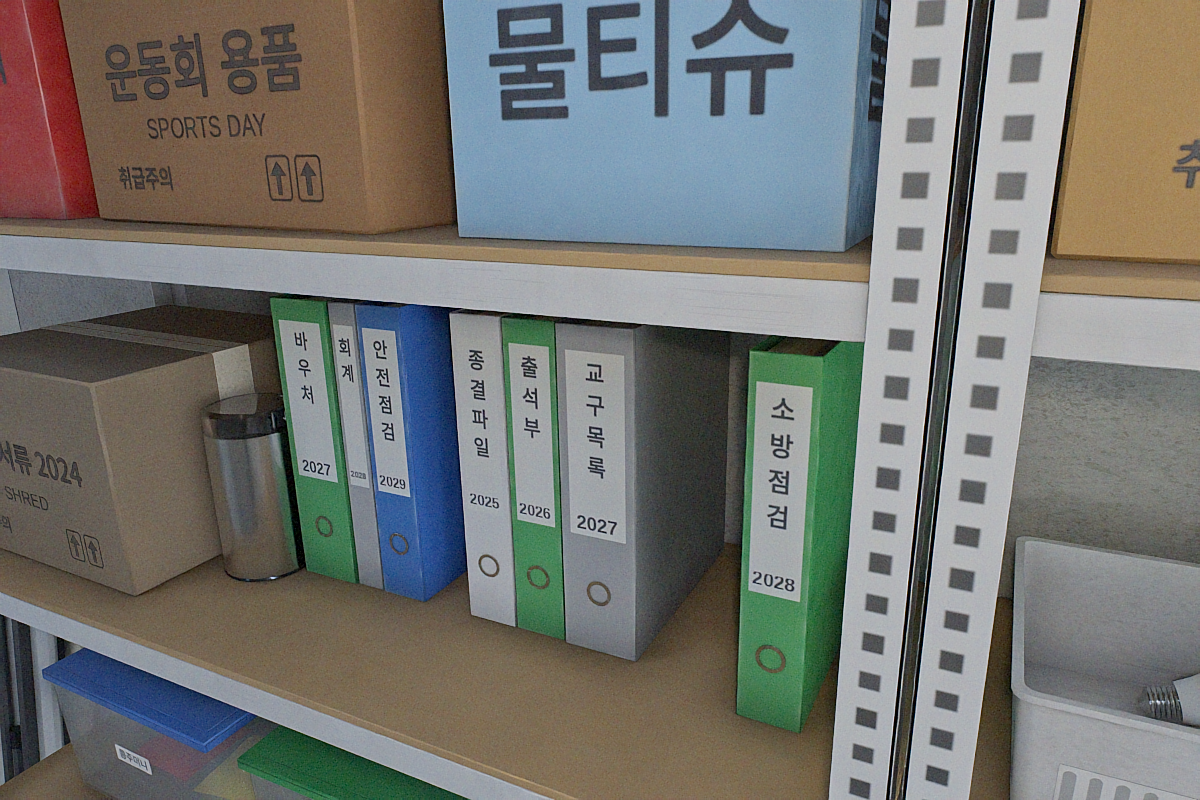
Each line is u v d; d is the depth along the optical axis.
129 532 0.888
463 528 0.932
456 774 0.669
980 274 0.394
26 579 0.947
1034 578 0.745
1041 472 0.848
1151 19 0.383
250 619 0.859
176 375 0.914
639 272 0.477
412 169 0.628
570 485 0.755
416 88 0.620
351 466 0.880
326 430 0.878
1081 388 0.810
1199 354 0.367
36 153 0.776
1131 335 0.376
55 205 0.785
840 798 0.508
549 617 0.813
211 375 0.953
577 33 0.498
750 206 0.482
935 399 0.438
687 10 0.467
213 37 0.629
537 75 0.517
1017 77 0.366
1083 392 0.810
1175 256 0.403
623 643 0.777
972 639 0.444
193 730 1.013
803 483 0.618
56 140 0.767
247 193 0.656
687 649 0.795
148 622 0.856
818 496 0.626
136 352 0.961
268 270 0.610
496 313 0.804
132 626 0.850
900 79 0.387
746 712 0.698
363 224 0.604
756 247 0.487
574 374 0.721
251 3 0.601
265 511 0.913
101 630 0.861
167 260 0.657
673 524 0.822
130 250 0.674
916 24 0.378
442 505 0.892
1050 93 0.362
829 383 0.610
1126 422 0.801
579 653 0.792
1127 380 0.791
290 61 0.597
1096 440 0.817
